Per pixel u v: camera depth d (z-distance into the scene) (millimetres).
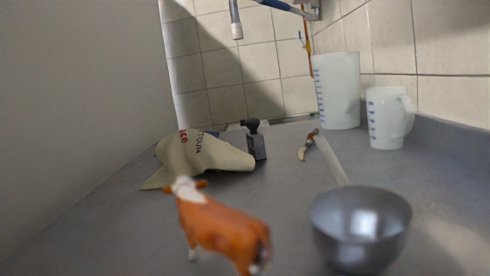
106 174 648
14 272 218
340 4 761
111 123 706
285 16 1215
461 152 311
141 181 472
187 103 1359
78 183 526
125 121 791
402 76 492
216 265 220
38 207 393
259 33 1246
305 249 223
